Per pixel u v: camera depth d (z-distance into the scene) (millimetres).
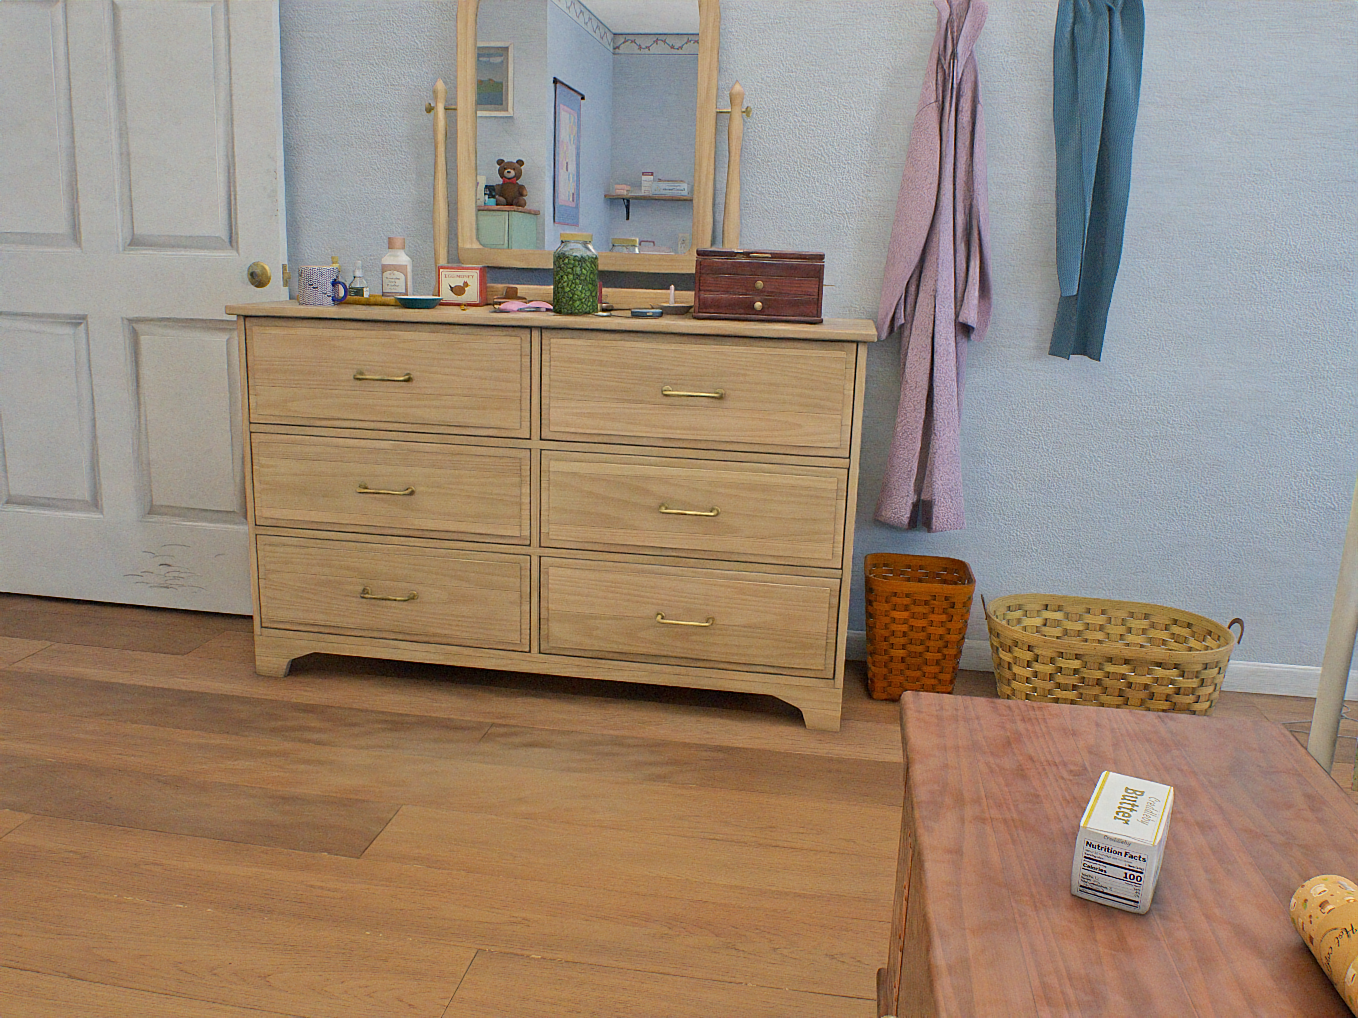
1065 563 2656
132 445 2863
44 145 2716
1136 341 2517
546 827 1920
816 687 2336
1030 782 1104
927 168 2372
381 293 2775
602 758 2192
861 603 2758
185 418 2821
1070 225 2372
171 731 2232
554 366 2264
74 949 1525
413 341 2300
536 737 2276
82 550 2955
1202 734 1231
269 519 2449
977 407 2607
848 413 2195
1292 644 2613
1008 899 896
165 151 2670
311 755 2154
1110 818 903
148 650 2669
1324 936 778
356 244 2756
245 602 2910
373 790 2025
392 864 1782
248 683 2496
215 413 2804
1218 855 972
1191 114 2392
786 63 2503
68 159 2721
